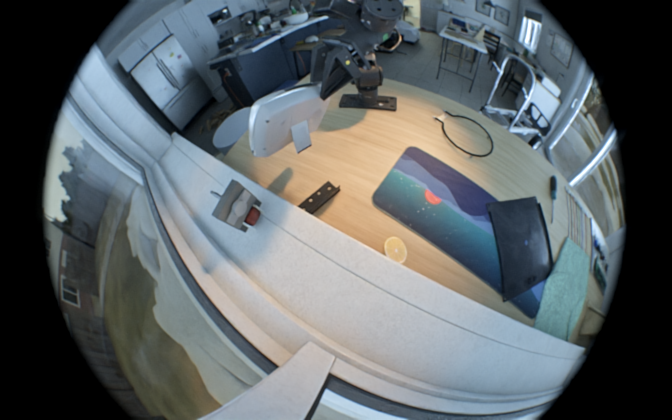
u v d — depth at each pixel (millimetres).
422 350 187
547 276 226
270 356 163
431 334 194
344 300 237
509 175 361
